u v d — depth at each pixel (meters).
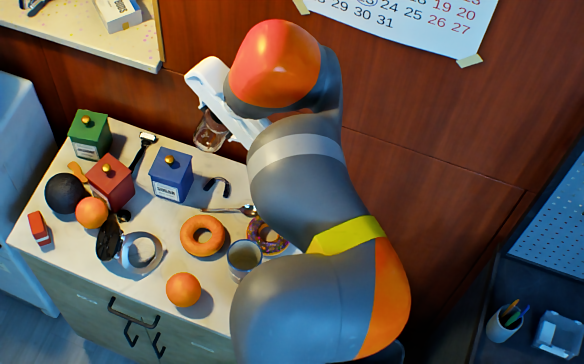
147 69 1.538
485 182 1.460
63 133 2.020
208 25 1.373
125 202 1.635
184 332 1.643
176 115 1.698
